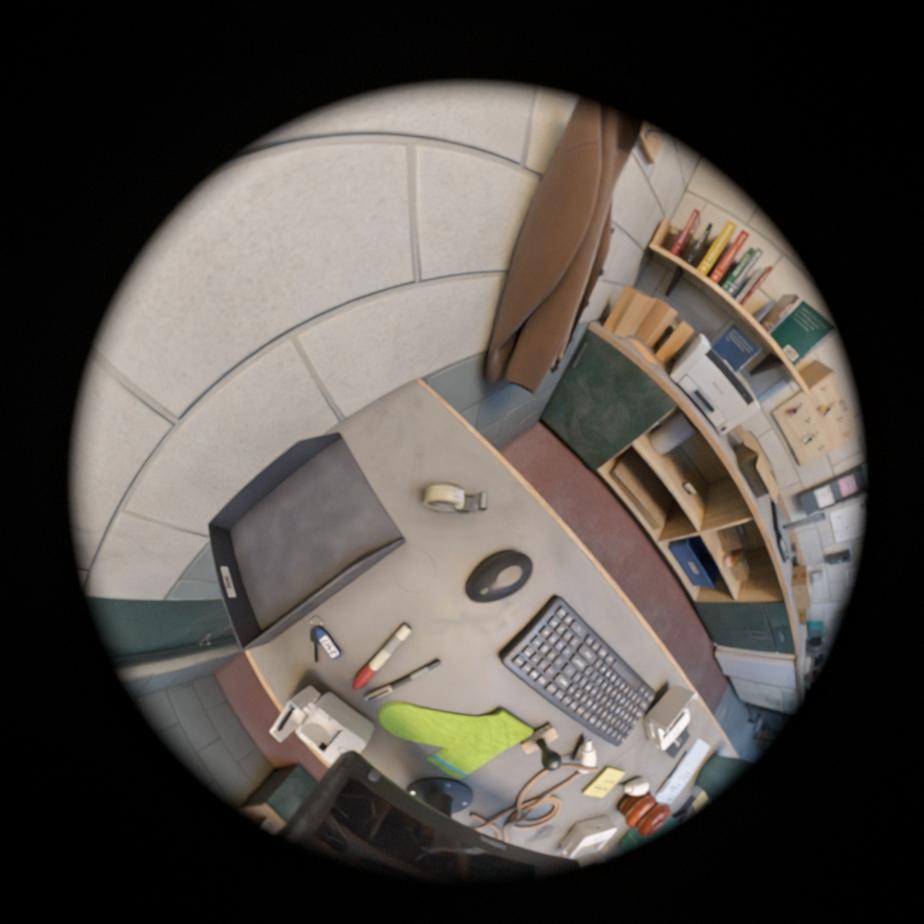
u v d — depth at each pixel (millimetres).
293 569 251
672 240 337
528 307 307
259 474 252
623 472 1263
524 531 314
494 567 259
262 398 213
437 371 470
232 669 590
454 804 100
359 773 67
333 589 223
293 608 226
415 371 418
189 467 157
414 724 178
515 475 351
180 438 126
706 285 335
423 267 228
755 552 650
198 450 161
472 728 180
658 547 1194
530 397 1050
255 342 152
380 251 170
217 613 471
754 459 420
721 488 797
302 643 209
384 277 208
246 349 148
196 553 224
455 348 438
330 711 150
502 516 321
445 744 165
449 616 257
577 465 1460
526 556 272
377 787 62
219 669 546
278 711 561
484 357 538
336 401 332
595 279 257
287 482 306
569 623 242
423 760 149
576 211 130
